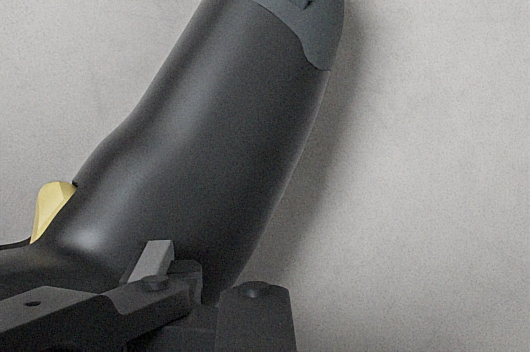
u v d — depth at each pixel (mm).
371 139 296
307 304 291
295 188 291
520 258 304
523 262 304
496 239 303
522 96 305
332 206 293
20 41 278
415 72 299
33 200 278
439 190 300
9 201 276
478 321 301
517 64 305
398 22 298
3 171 276
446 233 300
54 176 279
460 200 301
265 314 166
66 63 280
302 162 292
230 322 162
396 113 298
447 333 299
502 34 304
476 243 301
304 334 291
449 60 301
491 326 302
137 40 284
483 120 303
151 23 285
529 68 306
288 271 291
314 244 292
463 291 300
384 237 296
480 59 303
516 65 305
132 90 283
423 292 298
